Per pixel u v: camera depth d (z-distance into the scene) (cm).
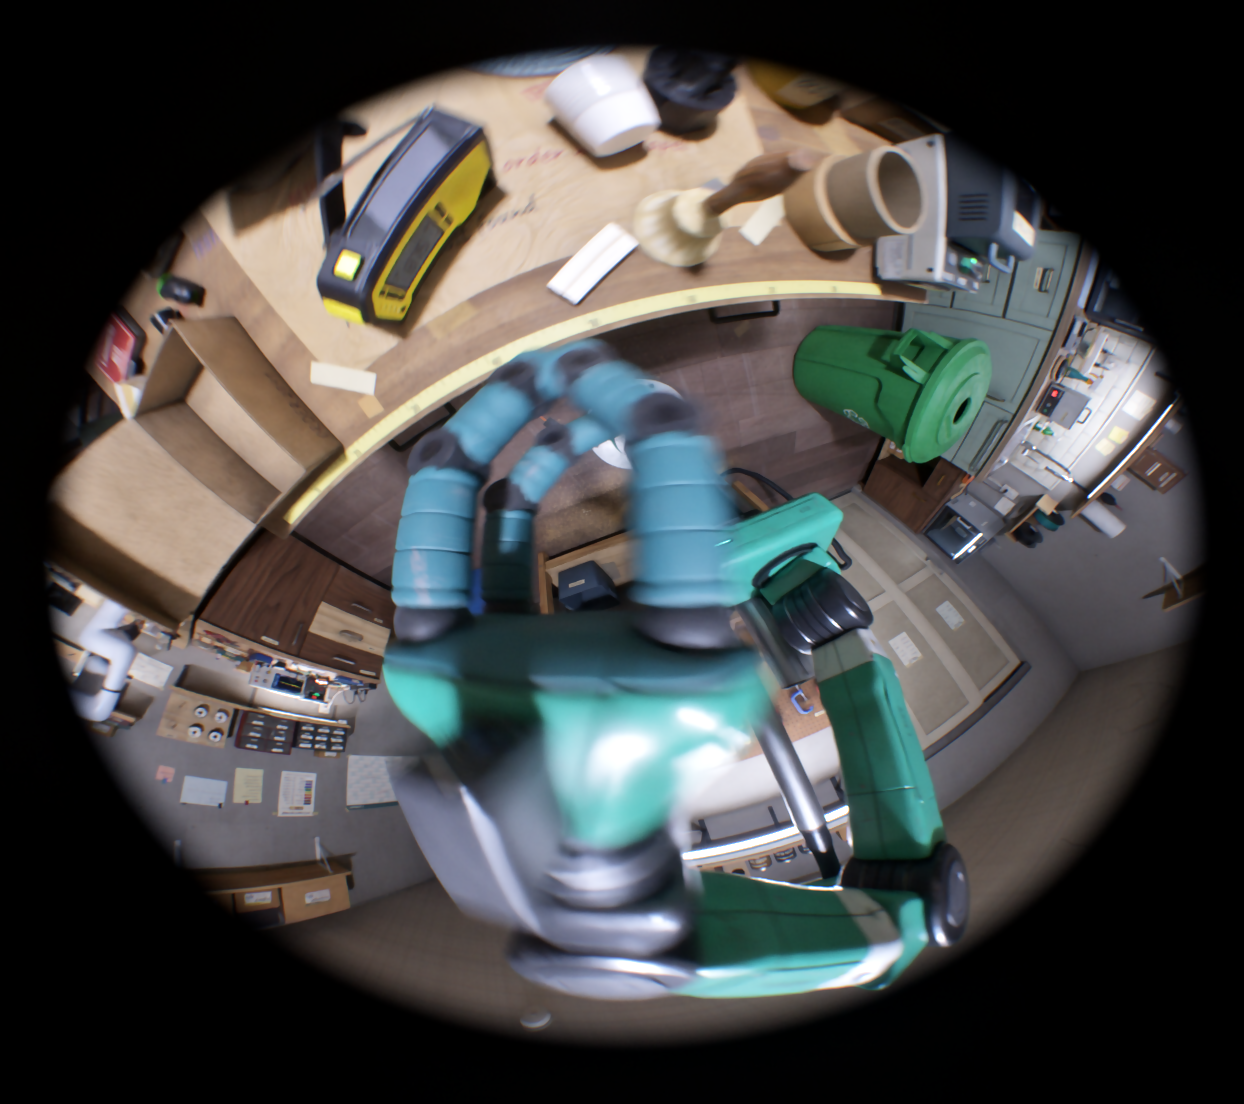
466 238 8.6
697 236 9.5
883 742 14.0
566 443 9.3
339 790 62.3
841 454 150.8
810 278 14.5
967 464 74.1
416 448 5.5
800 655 38.2
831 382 78.8
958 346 30.0
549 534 150.9
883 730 14.9
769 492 167.0
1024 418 36.1
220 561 10.6
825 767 80.0
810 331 79.1
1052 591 51.2
